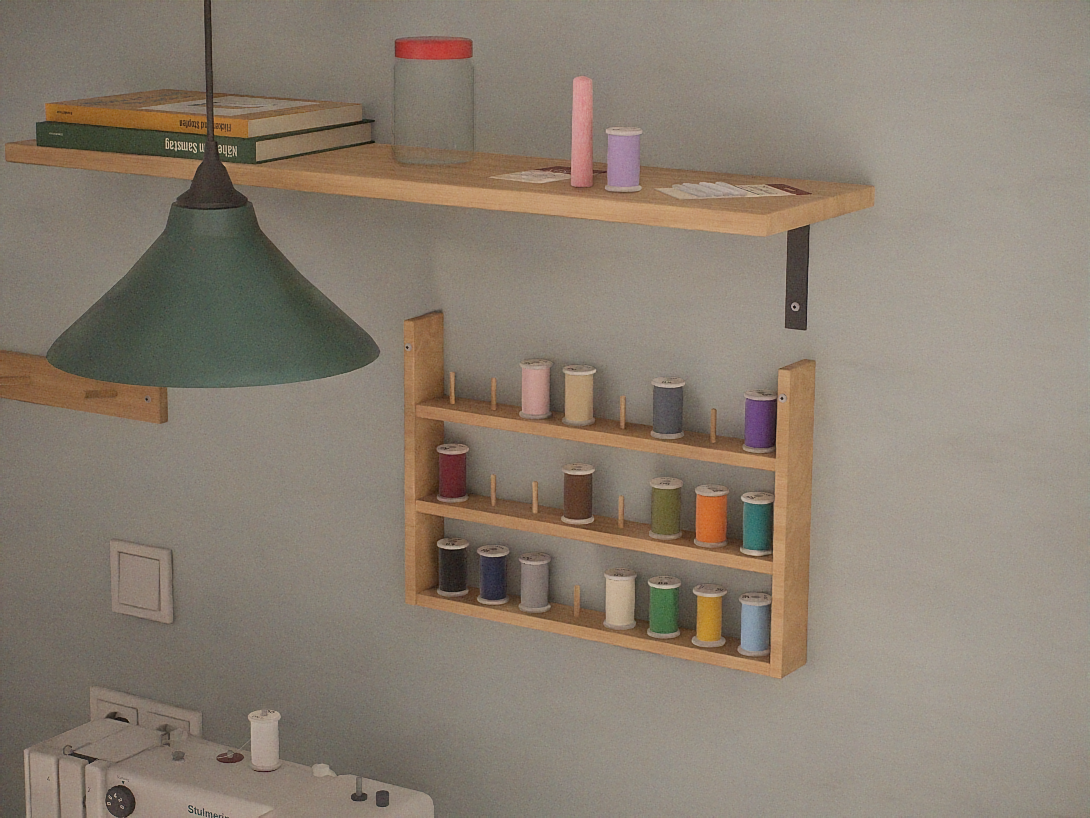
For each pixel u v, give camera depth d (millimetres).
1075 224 2007
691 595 2265
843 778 2216
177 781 2296
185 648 2610
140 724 2653
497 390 2338
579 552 2322
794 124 2124
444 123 2315
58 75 2558
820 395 2158
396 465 2418
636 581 2294
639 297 2237
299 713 2542
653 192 2044
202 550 2572
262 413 2496
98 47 2523
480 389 2348
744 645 2201
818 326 2147
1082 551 2055
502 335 2324
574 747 2366
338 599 2487
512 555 2364
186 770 2323
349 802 2248
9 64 2592
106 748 2377
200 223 2084
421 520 2365
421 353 2331
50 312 2625
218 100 2362
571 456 2307
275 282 2089
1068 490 2052
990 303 2059
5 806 2800
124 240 2552
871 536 2157
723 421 2214
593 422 2258
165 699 2638
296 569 2509
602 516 2299
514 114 2273
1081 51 1979
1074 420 2038
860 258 2114
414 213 2352
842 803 2221
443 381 2368
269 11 2400
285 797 2259
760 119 2141
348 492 2456
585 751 2360
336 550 2477
